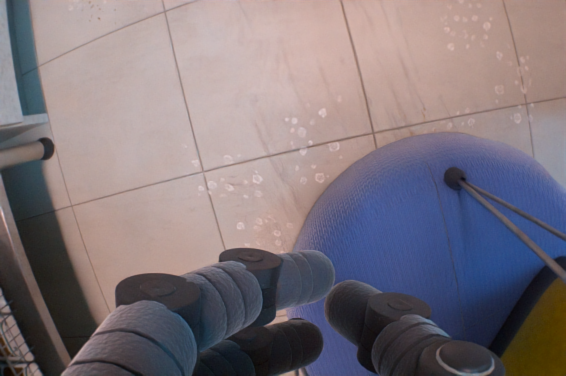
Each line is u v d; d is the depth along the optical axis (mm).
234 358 129
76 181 743
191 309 98
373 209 523
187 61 671
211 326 106
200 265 756
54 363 623
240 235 735
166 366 75
